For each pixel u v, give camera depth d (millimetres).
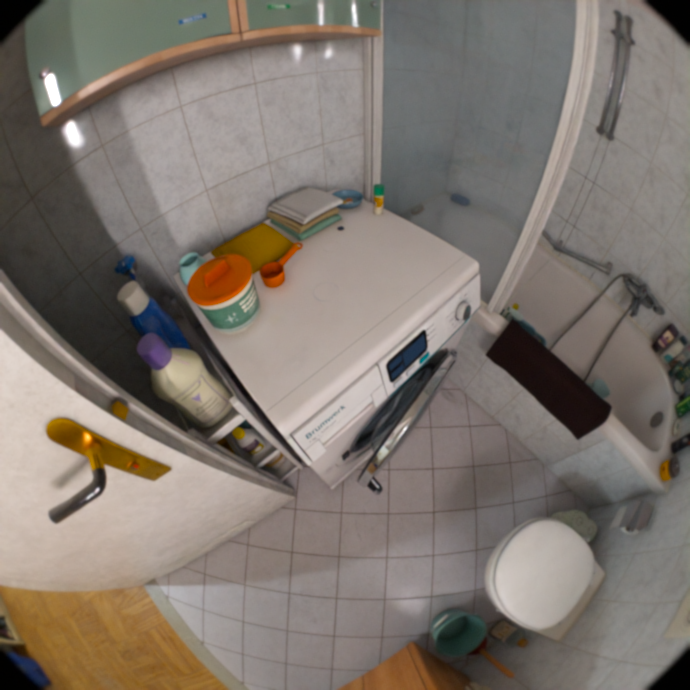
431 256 661
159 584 839
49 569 259
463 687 386
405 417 615
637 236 703
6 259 296
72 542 285
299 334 546
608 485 786
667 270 632
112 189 443
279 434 1288
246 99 515
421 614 804
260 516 987
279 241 697
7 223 258
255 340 543
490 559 652
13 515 152
